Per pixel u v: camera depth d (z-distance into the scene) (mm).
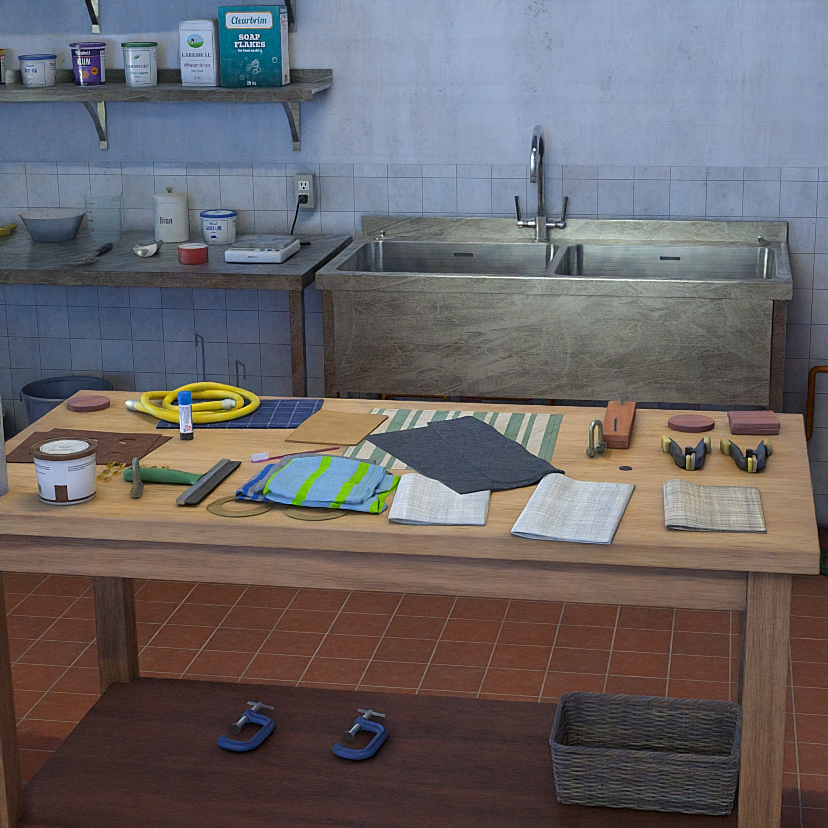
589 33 5008
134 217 5424
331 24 5140
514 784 3275
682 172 5068
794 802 3630
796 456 3143
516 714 3567
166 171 5362
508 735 3475
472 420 3371
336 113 5212
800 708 4066
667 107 5025
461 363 4715
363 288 4701
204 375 5316
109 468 3142
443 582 2855
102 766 3374
